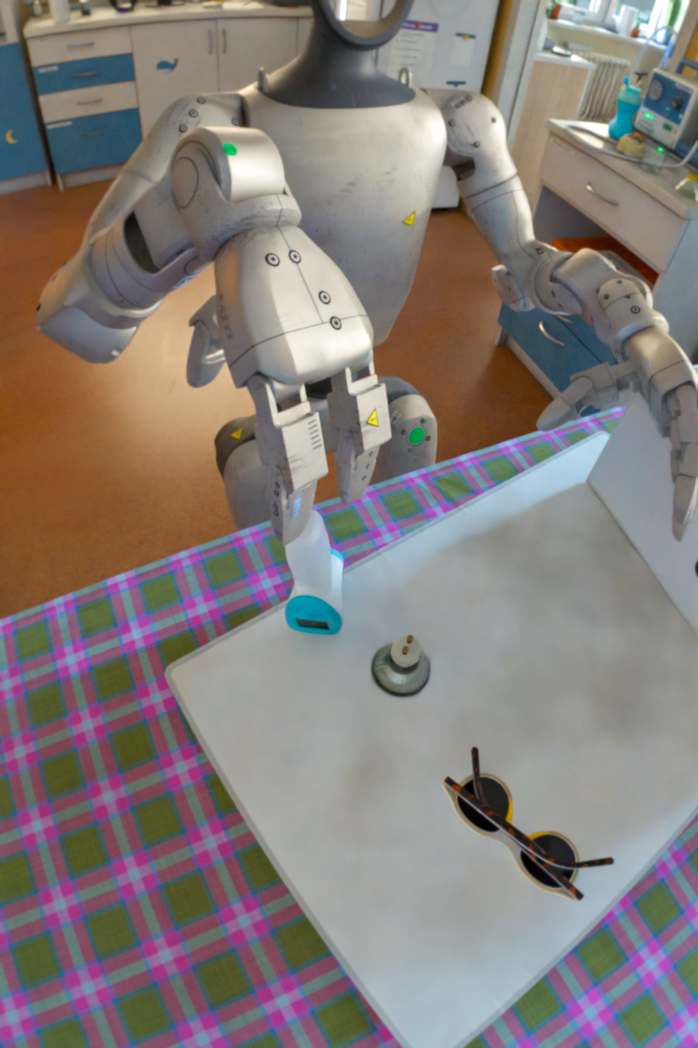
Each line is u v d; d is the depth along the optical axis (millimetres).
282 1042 303
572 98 2493
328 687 455
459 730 452
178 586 486
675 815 433
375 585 517
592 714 477
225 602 486
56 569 1312
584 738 463
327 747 427
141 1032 288
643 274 1682
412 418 808
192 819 380
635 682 501
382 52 1947
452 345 2074
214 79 2423
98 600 464
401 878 379
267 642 468
